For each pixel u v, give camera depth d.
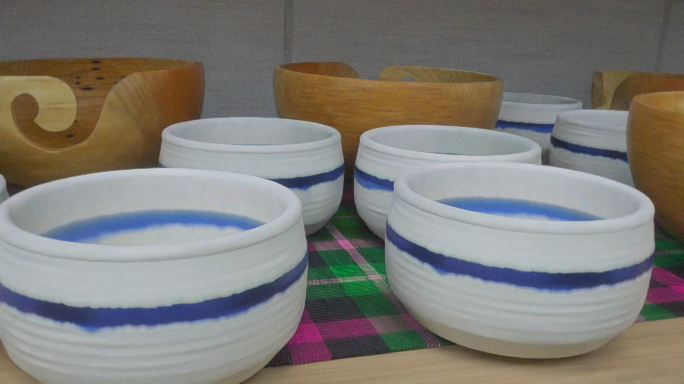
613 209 0.311
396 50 0.770
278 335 0.236
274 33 0.727
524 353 0.261
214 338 0.213
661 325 0.316
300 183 0.376
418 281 0.270
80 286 0.200
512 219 0.245
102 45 0.682
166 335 0.205
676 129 0.357
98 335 0.202
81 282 0.200
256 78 0.734
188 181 0.304
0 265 0.216
